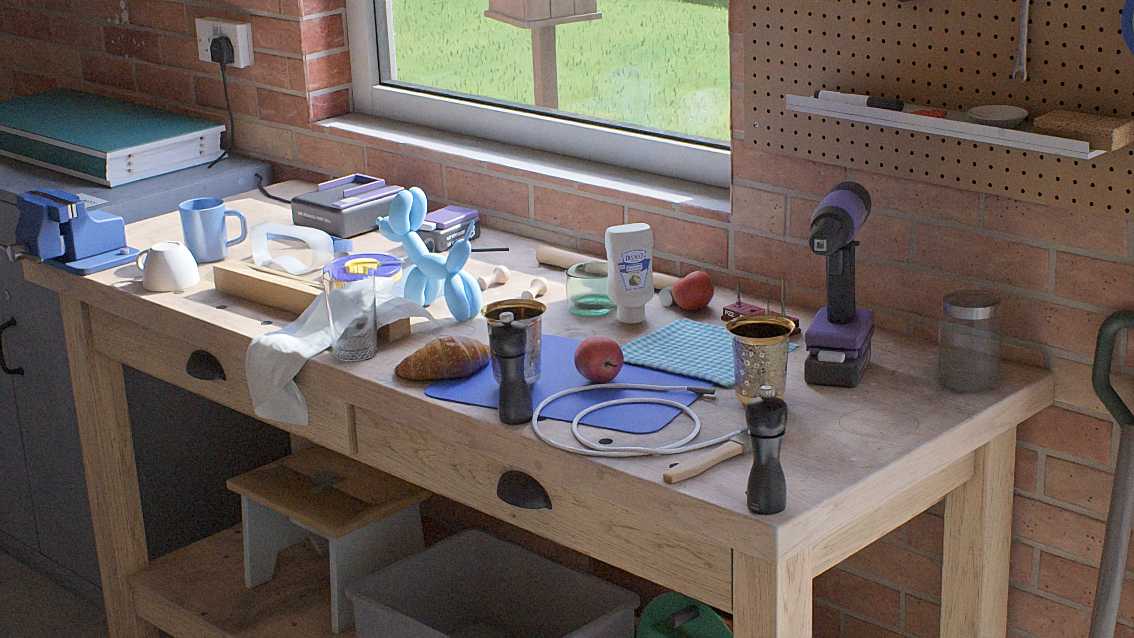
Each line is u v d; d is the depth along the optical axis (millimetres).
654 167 3026
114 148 3472
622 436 2292
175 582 3315
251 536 3254
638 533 2285
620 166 3083
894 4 2438
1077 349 2413
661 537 2256
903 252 2573
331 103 3522
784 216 2713
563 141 3165
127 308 2941
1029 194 2370
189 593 3272
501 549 3034
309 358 2607
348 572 3096
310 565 3359
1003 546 2516
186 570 3359
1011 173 2380
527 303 2464
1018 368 2456
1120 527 2352
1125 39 2169
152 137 3545
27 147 3677
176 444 3590
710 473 2176
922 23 2414
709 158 2933
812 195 2667
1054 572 2540
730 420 2327
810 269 2704
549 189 3067
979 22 2351
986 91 2373
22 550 3912
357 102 3550
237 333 2724
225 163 3625
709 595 2223
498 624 3096
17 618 3713
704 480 2158
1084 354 2409
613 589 2856
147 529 3582
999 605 2546
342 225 3135
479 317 2743
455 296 2702
